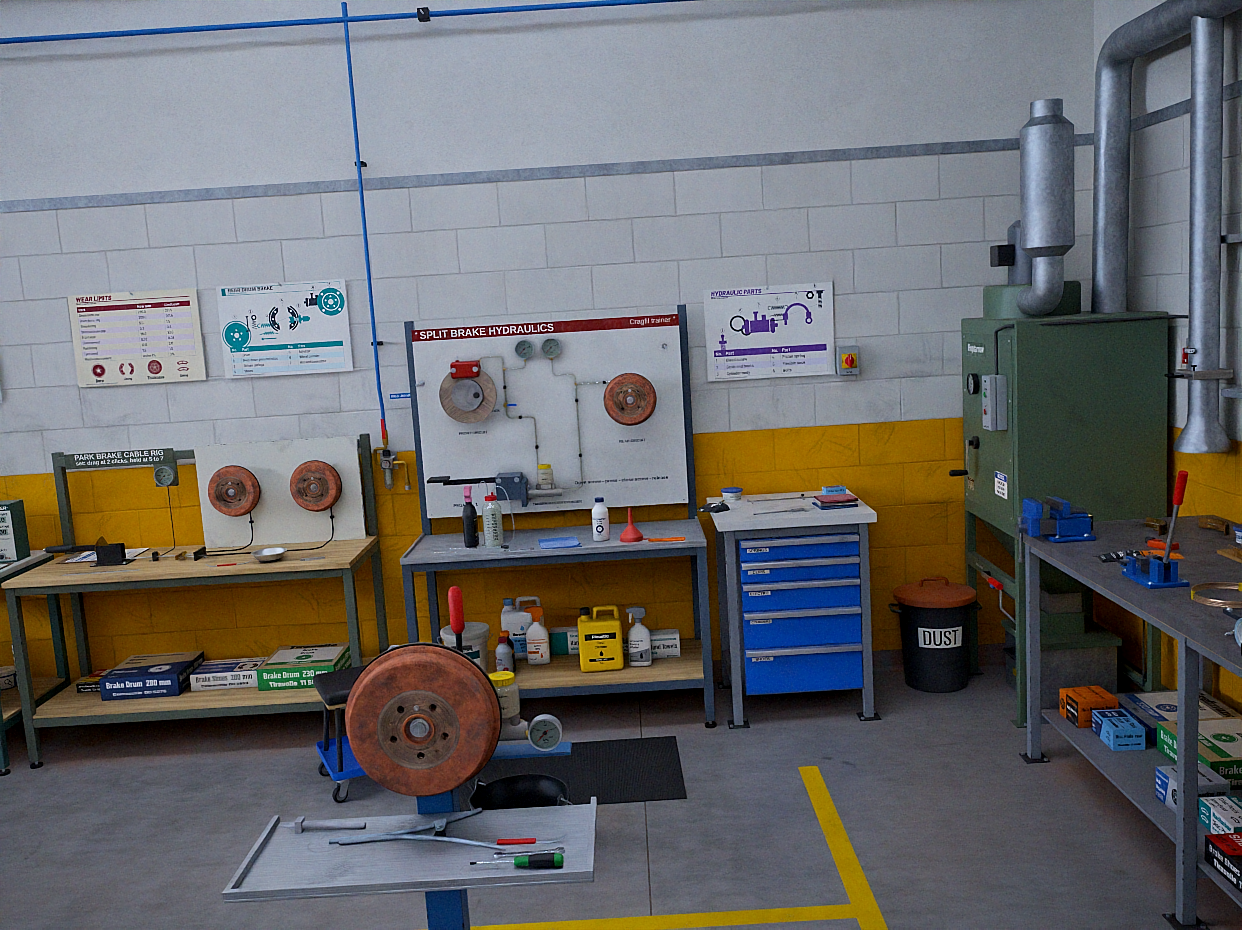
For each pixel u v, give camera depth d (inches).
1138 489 175.40
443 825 91.52
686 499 201.28
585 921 131.15
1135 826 145.67
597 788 166.59
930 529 207.47
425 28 194.72
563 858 84.84
